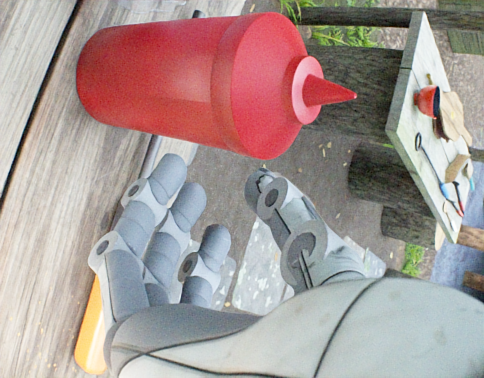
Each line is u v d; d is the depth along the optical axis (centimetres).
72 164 36.9
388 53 152.9
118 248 16.6
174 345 9.8
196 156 158.2
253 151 26.2
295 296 7.9
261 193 19.1
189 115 27.2
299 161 210.6
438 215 199.0
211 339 9.3
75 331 39.7
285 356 6.9
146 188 18.7
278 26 25.3
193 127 27.8
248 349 7.8
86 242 39.3
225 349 8.8
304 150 212.4
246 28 24.3
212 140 27.7
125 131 40.6
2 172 32.0
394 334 6.1
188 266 21.0
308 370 6.5
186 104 26.9
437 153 175.8
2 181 32.1
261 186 19.8
